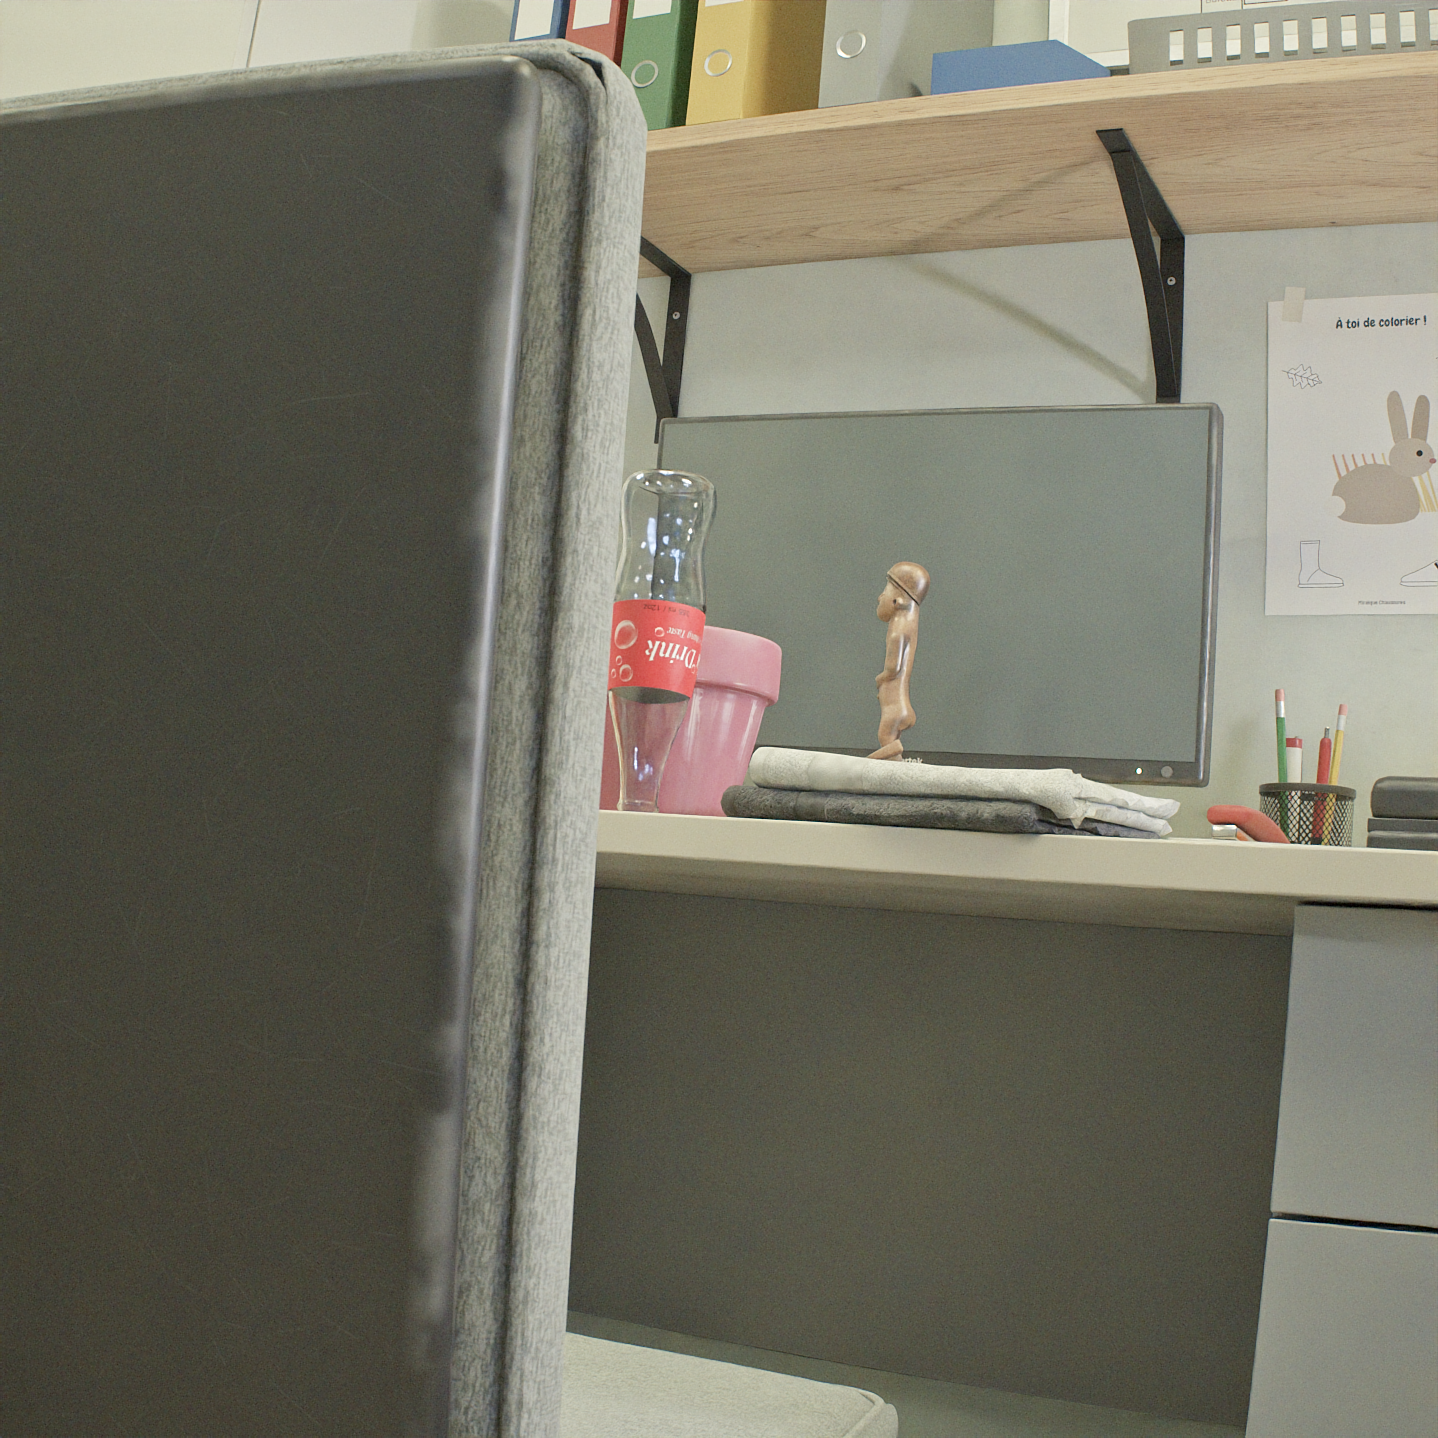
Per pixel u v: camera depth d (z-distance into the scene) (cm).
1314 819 144.4
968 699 152.2
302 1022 43.7
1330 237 162.7
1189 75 140.7
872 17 155.1
